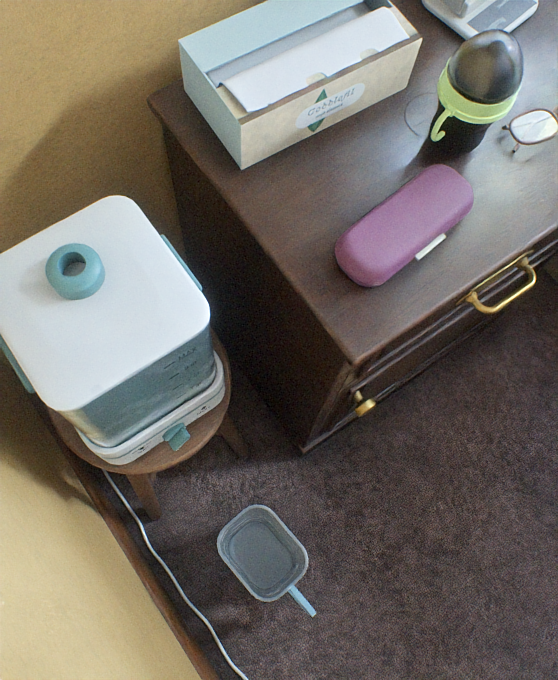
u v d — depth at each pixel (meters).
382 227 0.622
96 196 0.885
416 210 0.630
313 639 1.101
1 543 0.511
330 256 0.653
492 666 1.100
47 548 0.630
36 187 0.797
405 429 1.231
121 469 0.788
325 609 1.118
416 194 0.636
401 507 1.182
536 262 0.946
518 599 1.138
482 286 0.778
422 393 1.257
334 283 0.643
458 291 0.647
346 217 0.669
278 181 0.680
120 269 0.573
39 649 0.447
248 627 1.102
